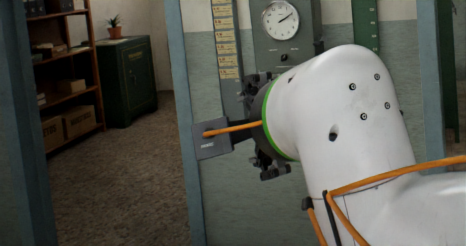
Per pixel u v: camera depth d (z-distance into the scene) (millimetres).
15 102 2207
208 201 2105
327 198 369
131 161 3764
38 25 4214
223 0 1951
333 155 379
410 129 1924
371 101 391
